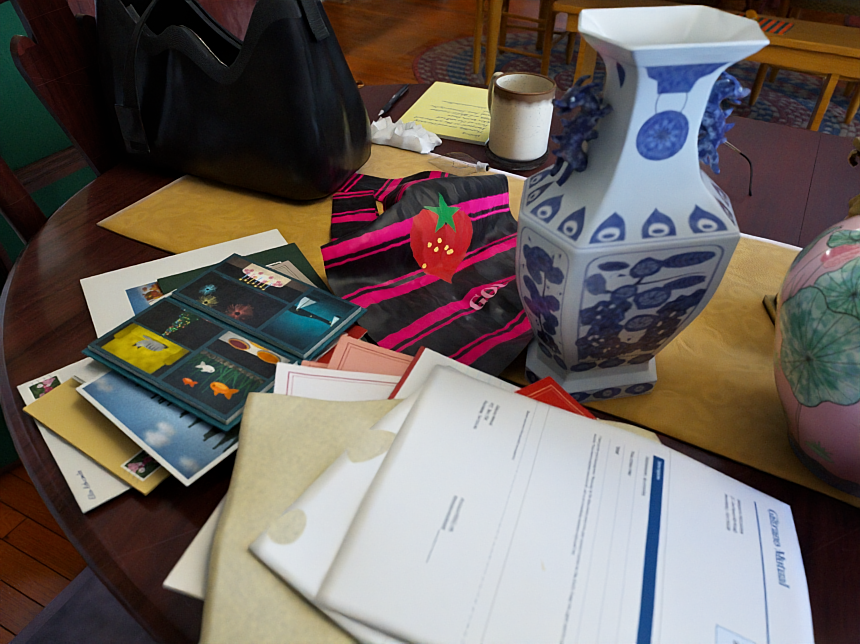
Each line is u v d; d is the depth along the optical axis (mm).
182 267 754
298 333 620
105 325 679
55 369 635
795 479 558
